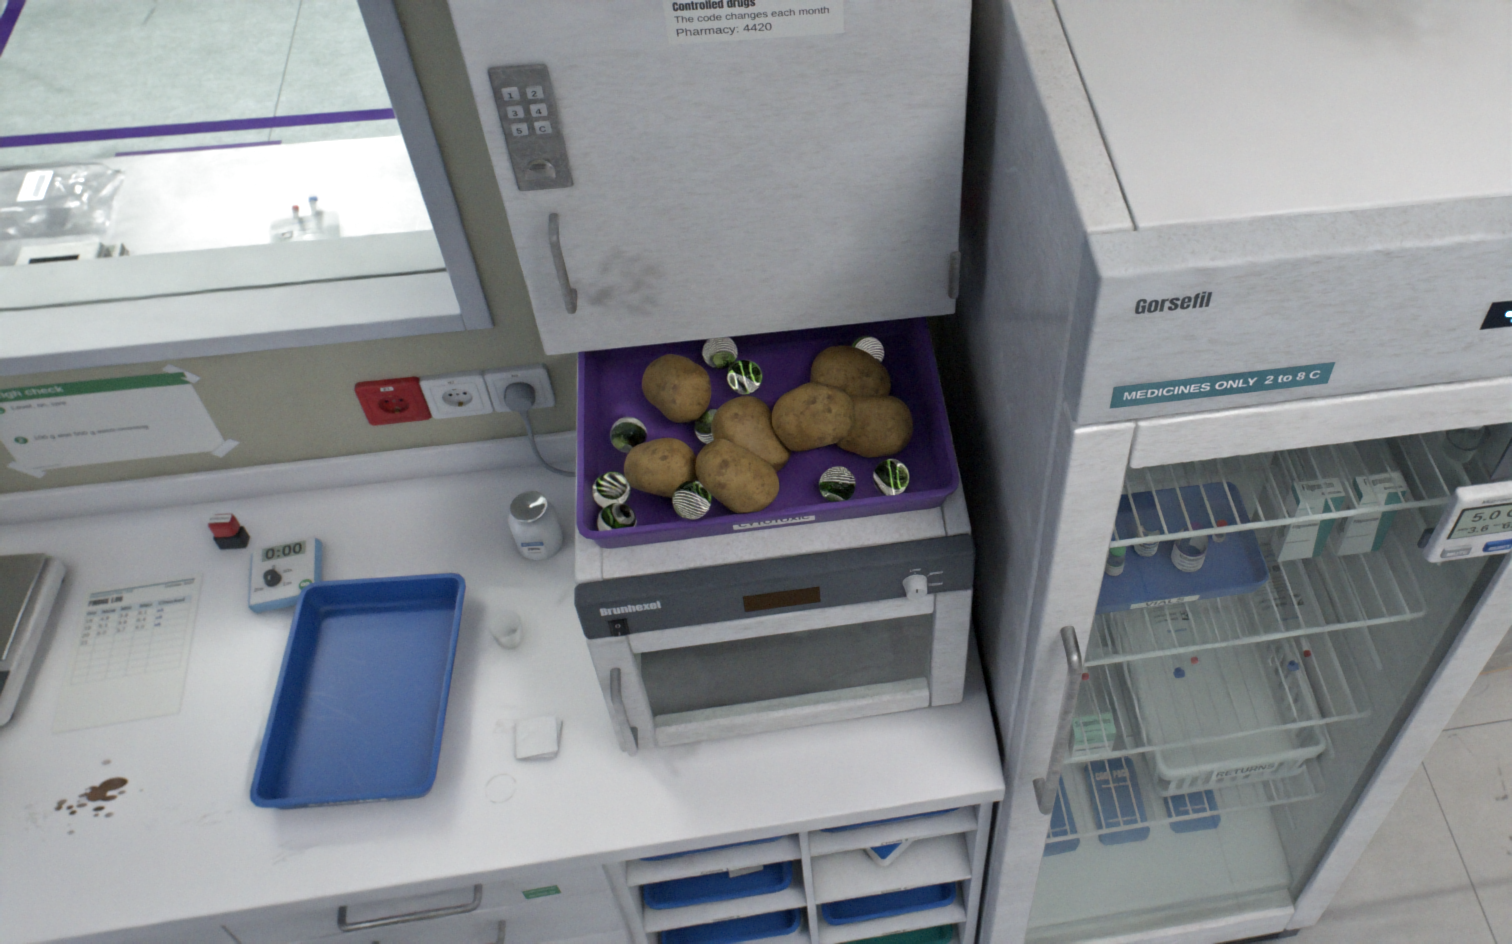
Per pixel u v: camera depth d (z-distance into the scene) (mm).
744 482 1503
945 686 1794
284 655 1801
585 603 1504
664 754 1787
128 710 1786
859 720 1832
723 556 1549
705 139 1361
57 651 1836
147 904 1631
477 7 1208
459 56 1546
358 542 1970
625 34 1256
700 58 1290
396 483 2040
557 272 1407
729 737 1807
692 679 1813
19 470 1897
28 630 1812
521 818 1722
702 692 1801
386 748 1769
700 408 1614
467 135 1627
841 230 1486
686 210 1425
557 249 1383
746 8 1259
